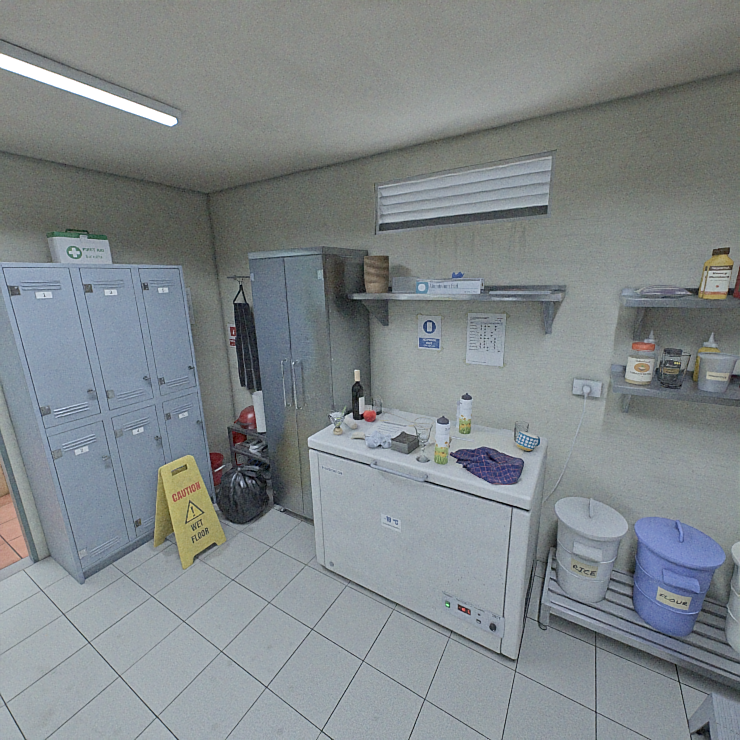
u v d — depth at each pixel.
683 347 1.590
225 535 2.444
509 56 1.204
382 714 1.420
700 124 1.413
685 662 1.441
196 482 2.290
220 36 1.070
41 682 1.566
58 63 1.173
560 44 1.148
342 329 2.149
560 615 1.673
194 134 1.772
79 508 2.022
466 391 2.164
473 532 1.520
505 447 1.755
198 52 1.141
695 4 0.990
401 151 2.049
